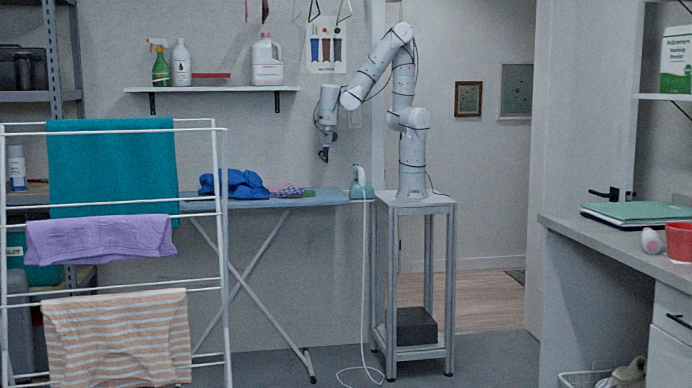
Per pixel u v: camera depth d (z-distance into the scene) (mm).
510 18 4627
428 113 3037
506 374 3157
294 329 3469
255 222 3339
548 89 3331
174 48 3133
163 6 3094
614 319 2615
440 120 4669
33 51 2748
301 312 3460
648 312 2635
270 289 3411
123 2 3062
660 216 2215
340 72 3278
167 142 2010
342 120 3324
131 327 1814
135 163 2006
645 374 2267
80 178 1958
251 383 3082
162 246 1738
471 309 4049
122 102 3136
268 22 3184
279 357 3368
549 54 3304
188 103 3187
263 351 3444
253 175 2976
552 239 2512
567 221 2354
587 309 2588
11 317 2595
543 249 3456
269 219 3348
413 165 3055
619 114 2711
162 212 2031
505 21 4625
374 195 3013
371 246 3320
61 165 1929
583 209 2428
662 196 2676
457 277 4703
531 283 3596
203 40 3149
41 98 2662
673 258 1839
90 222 1663
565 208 3206
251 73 3108
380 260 3468
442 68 4608
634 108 2639
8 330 2599
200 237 3306
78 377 1785
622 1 2662
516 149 4799
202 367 3257
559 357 2603
